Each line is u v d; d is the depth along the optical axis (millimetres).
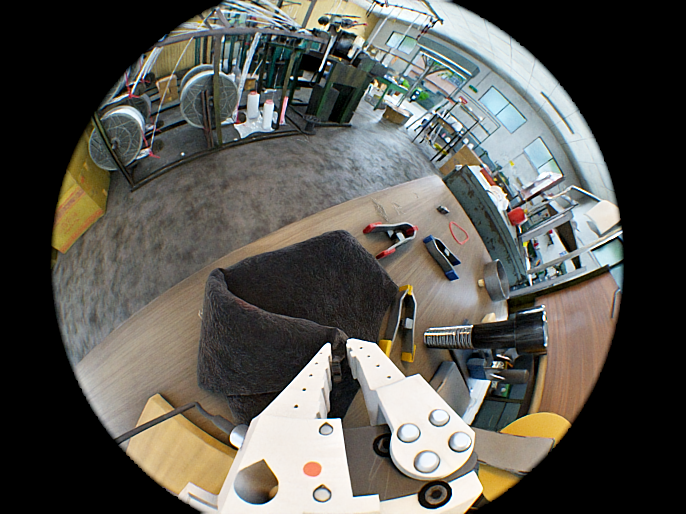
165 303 93
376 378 60
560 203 2004
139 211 632
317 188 1235
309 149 1381
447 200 330
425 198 283
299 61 1012
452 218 306
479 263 299
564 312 136
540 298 229
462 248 281
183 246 738
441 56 2075
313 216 174
